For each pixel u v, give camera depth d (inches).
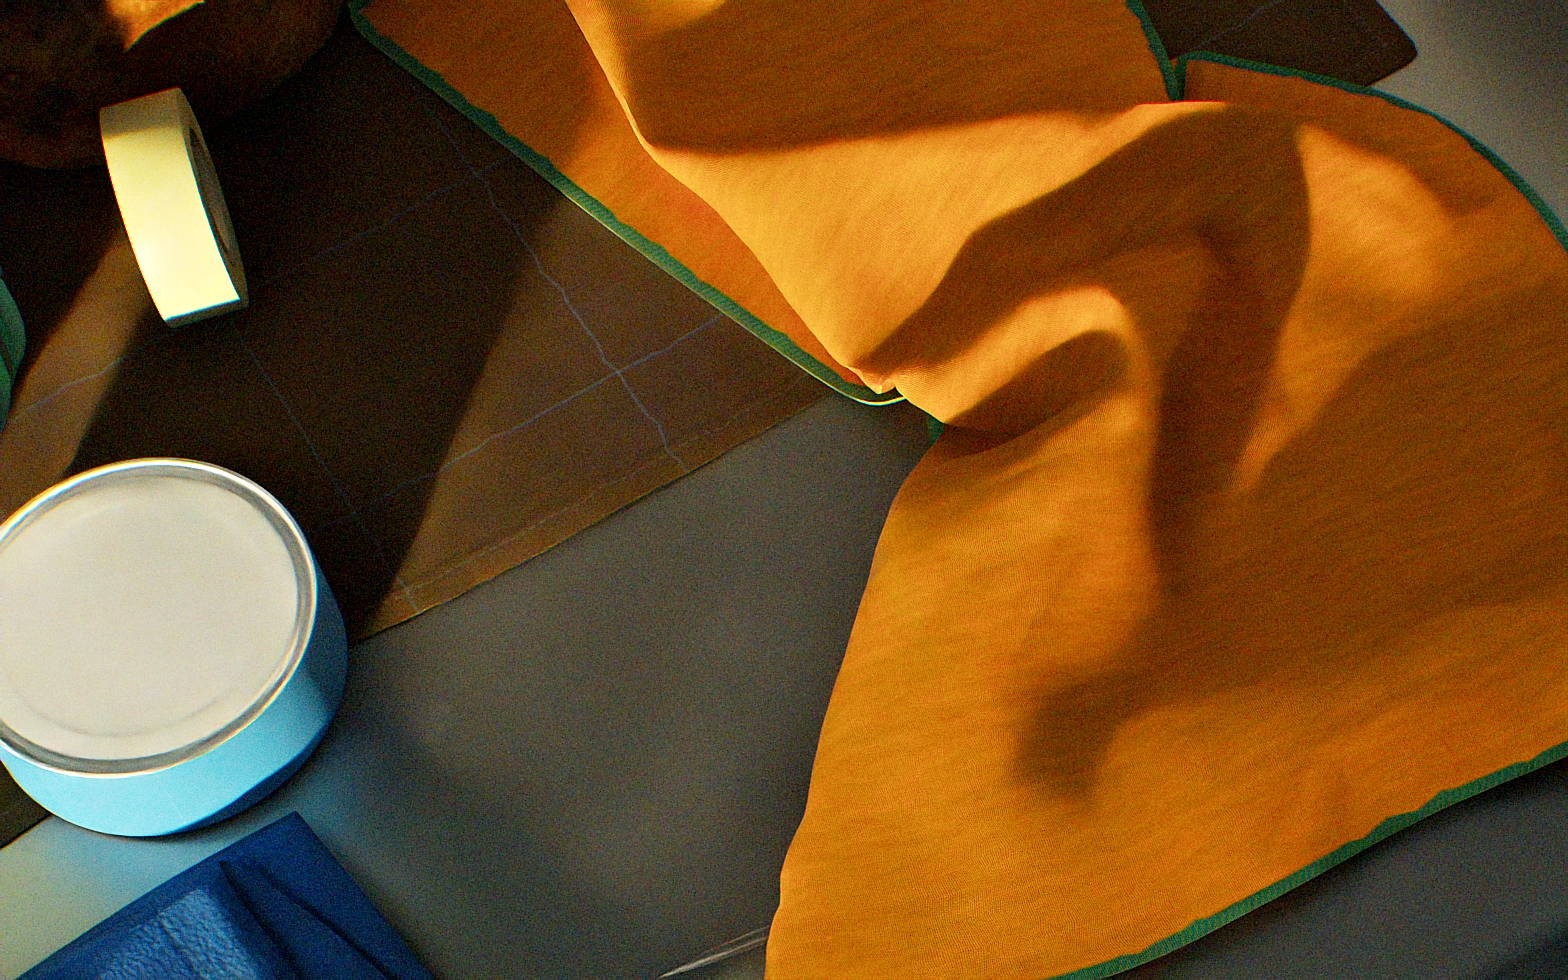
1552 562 35.44
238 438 38.30
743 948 34.97
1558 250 37.80
